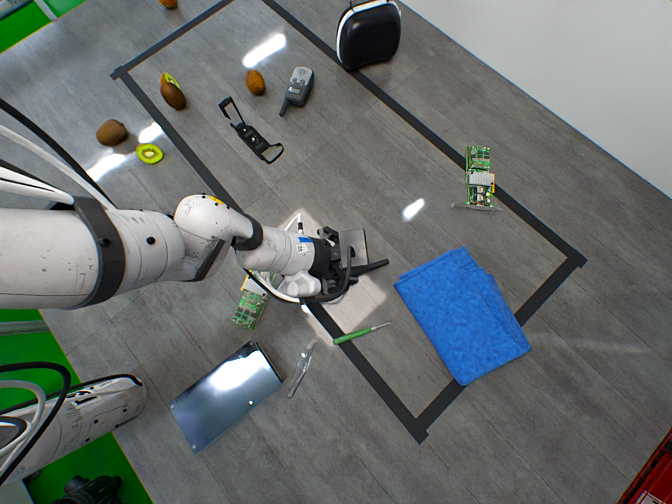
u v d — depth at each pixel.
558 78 0.617
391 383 0.536
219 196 0.648
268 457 0.512
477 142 0.662
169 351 0.564
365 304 0.575
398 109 0.692
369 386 0.536
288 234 0.398
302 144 0.676
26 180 0.155
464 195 0.629
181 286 0.597
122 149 0.689
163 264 0.221
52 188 0.164
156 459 0.517
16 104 0.735
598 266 0.579
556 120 0.670
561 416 0.513
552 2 0.538
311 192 0.643
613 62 0.530
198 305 0.586
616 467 0.490
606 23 0.502
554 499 0.482
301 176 0.654
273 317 0.575
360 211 0.627
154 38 0.777
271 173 0.659
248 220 0.340
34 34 0.796
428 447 0.507
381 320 0.566
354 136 0.677
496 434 0.509
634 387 0.521
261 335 0.566
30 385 0.250
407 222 0.617
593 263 0.581
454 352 0.517
